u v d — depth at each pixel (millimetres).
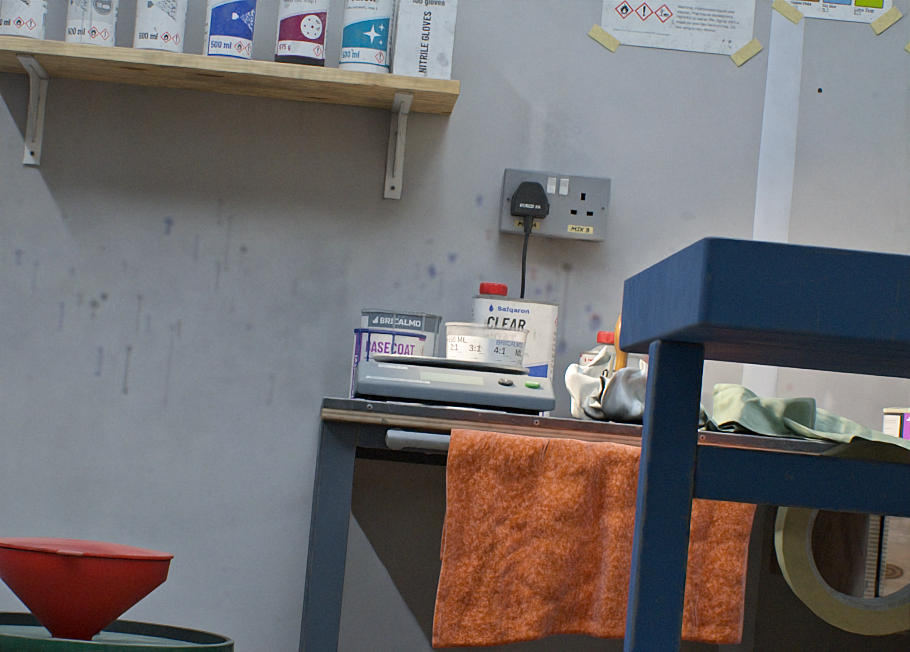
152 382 3292
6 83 3302
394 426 2627
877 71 3367
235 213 3310
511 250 3327
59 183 3299
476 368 2782
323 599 2614
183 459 3289
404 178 3324
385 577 3296
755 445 2626
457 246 3324
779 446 2627
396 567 3297
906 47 3369
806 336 1204
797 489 1346
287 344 3305
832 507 1346
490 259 3325
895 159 3362
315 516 2618
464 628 2530
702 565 2552
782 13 3362
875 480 1348
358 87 3152
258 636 3283
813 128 3358
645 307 1401
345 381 3306
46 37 3308
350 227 3317
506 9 3344
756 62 3359
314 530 2617
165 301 3299
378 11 3177
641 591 1336
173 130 3311
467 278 3322
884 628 1402
